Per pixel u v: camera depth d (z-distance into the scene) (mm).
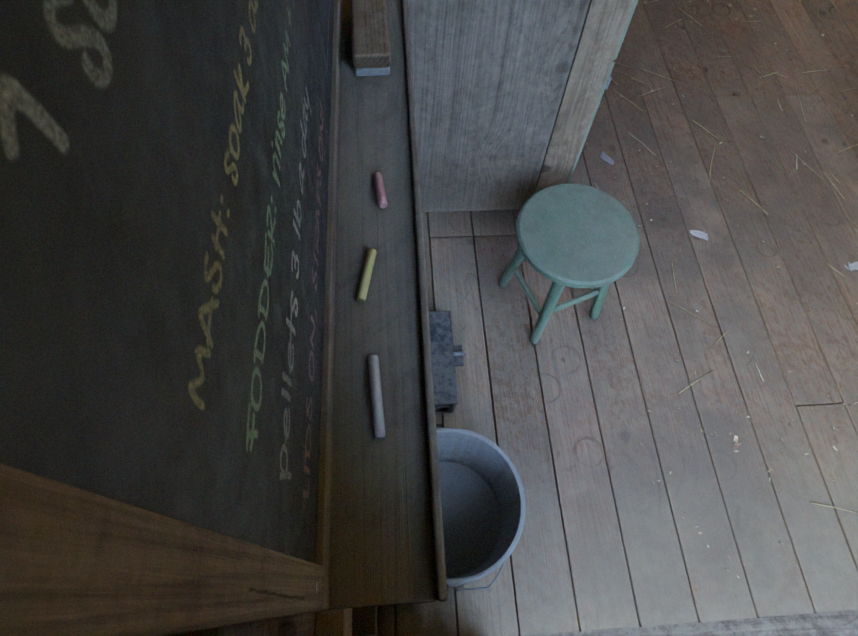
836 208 1851
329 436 469
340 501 469
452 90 1266
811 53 2220
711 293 1682
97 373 133
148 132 165
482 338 1587
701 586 1306
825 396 1539
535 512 1372
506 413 1487
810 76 2160
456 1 1075
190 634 251
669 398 1520
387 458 487
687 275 1709
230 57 252
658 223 1799
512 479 1170
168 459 170
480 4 1084
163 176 175
